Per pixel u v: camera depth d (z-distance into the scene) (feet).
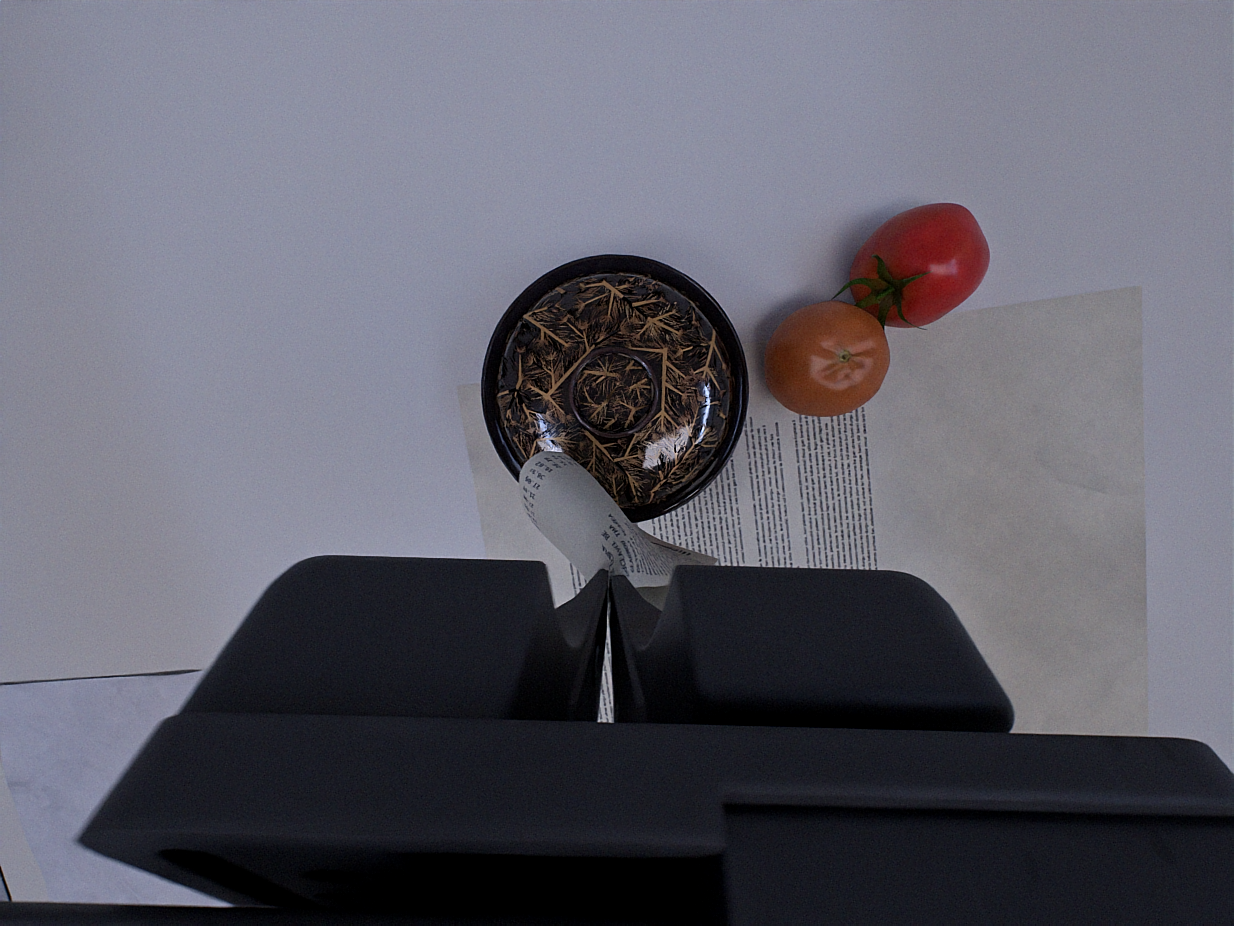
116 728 1.040
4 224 0.936
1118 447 0.958
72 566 1.017
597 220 0.921
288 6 0.884
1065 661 1.012
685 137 0.901
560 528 0.531
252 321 0.952
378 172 0.916
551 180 0.913
